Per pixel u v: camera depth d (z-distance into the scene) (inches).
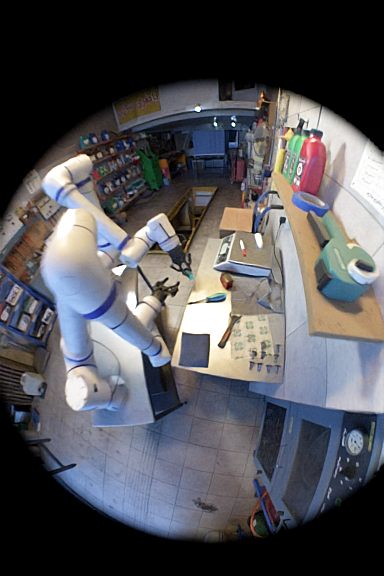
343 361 10.12
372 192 5.73
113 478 32.07
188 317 29.39
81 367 18.88
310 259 8.73
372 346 7.10
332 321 6.67
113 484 30.34
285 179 17.71
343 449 9.32
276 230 42.32
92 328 33.26
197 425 46.17
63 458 31.26
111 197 101.47
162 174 142.79
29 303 48.49
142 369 28.48
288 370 22.16
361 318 6.58
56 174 10.14
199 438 43.76
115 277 36.03
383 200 4.91
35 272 45.70
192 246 88.01
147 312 24.74
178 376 55.02
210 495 31.39
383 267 6.42
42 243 54.19
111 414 23.71
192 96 43.75
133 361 29.27
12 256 35.00
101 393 19.33
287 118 18.83
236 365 24.83
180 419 47.30
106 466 34.69
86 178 16.01
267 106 29.13
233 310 29.14
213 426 45.84
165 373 47.63
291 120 17.01
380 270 6.75
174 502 29.12
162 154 143.63
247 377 23.78
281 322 27.92
